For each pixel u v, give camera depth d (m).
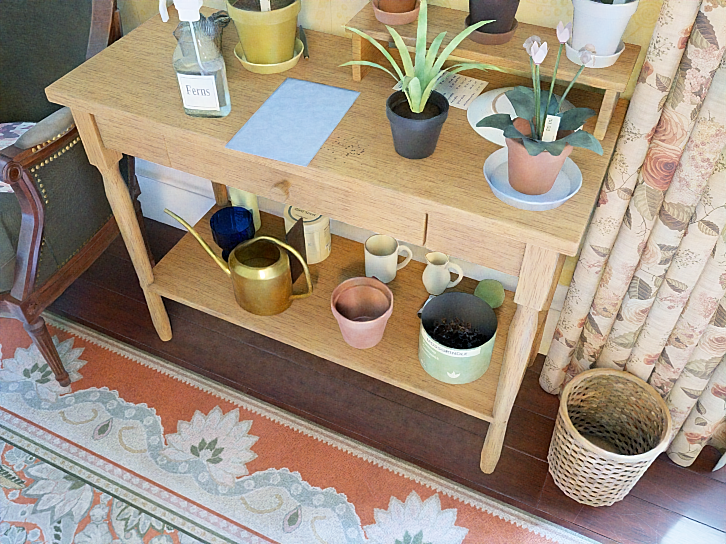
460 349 1.358
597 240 1.307
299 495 1.498
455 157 1.106
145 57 1.344
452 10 1.235
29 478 1.531
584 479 1.408
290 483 1.518
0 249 1.452
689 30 0.988
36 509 1.480
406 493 1.500
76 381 1.715
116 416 1.643
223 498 1.495
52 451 1.578
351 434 1.610
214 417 1.639
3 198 1.546
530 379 1.716
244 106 1.217
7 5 1.641
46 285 1.512
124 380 1.716
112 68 1.315
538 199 1.022
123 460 1.561
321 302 1.609
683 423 1.479
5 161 1.292
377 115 1.194
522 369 1.250
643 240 1.241
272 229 1.790
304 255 1.656
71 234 1.531
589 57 0.890
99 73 1.302
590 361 1.510
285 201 1.218
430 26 1.192
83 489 1.512
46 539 1.433
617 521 1.458
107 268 2.003
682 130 1.068
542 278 1.061
